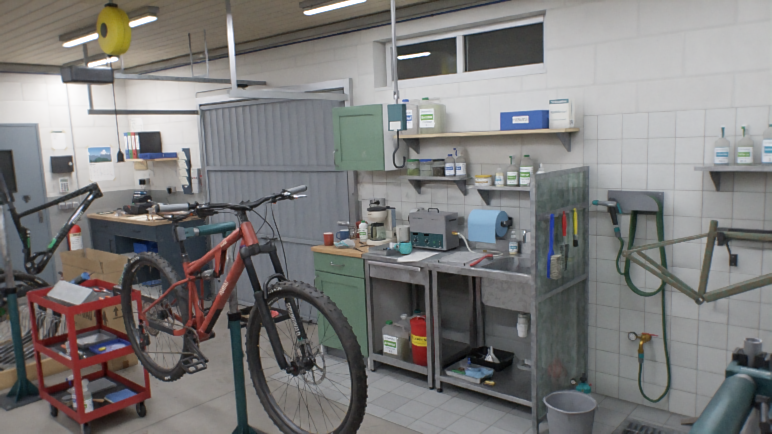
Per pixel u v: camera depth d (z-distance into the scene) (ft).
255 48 18.877
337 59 16.623
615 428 11.380
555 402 11.115
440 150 14.756
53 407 12.756
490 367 13.370
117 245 22.718
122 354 12.109
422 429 11.652
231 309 10.820
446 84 14.387
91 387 13.165
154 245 22.611
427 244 14.273
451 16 14.044
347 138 15.404
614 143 11.967
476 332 14.778
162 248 20.773
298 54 17.634
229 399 13.376
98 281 13.551
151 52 20.380
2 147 21.453
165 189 23.633
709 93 10.751
